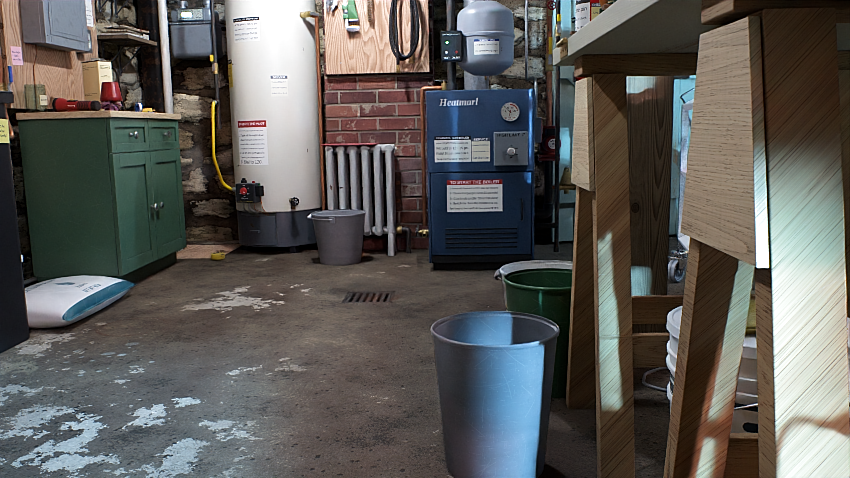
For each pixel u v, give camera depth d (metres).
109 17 3.965
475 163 3.339
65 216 3.019
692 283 0.810
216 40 4.172
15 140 3.072
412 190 4.004
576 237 1.574
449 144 3.330
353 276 3.344
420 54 3.844
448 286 3.093
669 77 1.950
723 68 0.675
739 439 0.890
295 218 3.968
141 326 2.540
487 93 3.287
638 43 1.208
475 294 2.934
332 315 2.645
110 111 2.931
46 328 2.533
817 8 0.611
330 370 2.037
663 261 2.030
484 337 1.518
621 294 1.346
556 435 1.576
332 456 1.496
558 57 1.546
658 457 1.458
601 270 1.349
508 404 1.305
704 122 0.730
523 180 3.340
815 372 0.600
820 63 0.609
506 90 3.281
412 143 3.968
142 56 4.276
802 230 0.605
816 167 0.606
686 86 4.187
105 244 3.031
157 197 3.424
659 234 2.018
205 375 2.012
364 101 3.939
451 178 3.353
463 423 1.338
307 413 1.728
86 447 1.555
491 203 3.363
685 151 3.007
